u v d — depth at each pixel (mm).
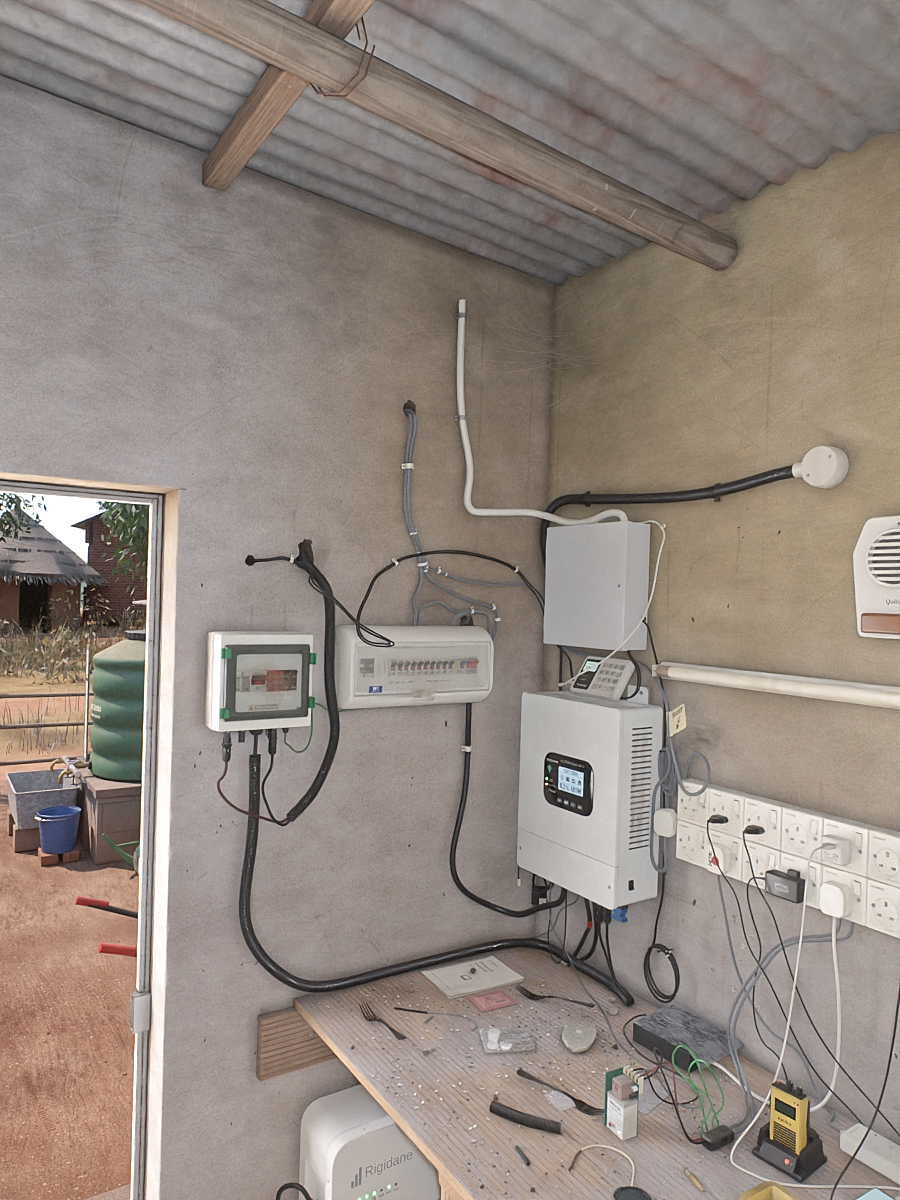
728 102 1441
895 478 1466
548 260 2108
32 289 1569
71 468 1613
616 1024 1817
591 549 2007
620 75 1397
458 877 2093
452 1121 1464
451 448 2101
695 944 1816
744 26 1257
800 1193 1310
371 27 1320
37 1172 2558
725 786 1761
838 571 1553
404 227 2016
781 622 1654
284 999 1884
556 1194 1292
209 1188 1797
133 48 1414
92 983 3791
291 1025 1862
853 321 1539
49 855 5359
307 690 1783
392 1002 1885
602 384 2104
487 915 2195
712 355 1812
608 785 1828
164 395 1707
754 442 1716
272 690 1733
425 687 1993
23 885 4992
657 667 1867
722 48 1313
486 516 2166
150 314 1689
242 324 1795
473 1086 1571
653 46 1327
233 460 1790
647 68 1384
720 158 1627
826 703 1568
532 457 2246
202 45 1397
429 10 1279
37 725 7222
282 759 1867
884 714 1474
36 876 5155
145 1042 1839
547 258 2101
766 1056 1661
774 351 1680
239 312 1791
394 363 2004
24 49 1445
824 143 1556
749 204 1739
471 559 2142
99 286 1634
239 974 1823
